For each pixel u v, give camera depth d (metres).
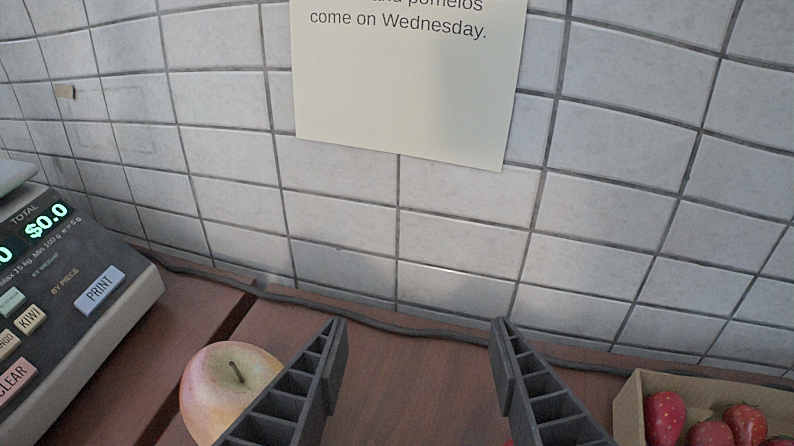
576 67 0.225
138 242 0.463
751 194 0.222
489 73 0.244
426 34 0.241
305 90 0.287
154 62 0.310
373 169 0.310
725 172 0.223
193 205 0.393
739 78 0.188
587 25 0.208
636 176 0.250
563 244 0.297
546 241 0.300
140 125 0.355
